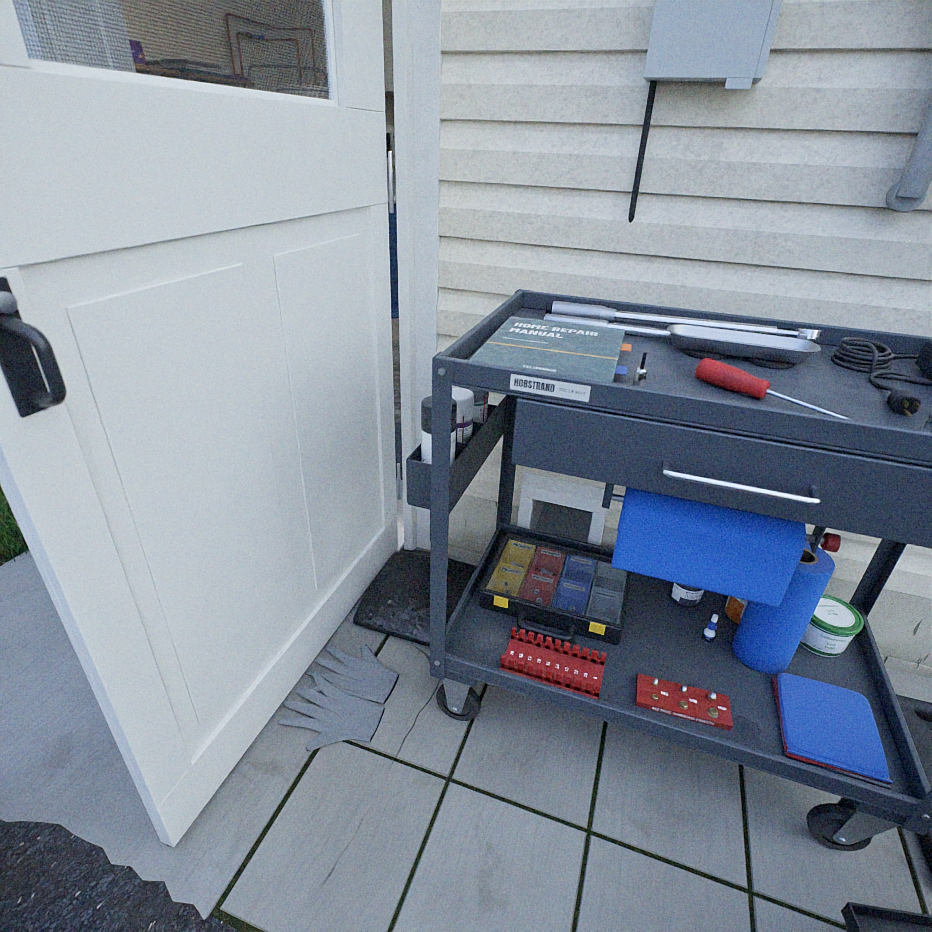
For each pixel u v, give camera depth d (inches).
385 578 61.01
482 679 43.29
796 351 35.42
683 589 50.27
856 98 37.04
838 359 37.49
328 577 53.37
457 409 42.38
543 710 49.94
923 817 34.88
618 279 47.19
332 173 40.55
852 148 38.52
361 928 35.73
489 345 35.34
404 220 49.55
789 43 36.90
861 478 26.97
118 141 25.03
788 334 39.54
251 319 36.12
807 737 39.43
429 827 41.19
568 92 42.25
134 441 29.25
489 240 49.76
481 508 63.40
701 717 40.65
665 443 29.45
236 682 42.21
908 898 38.24
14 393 22.79
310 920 35.99
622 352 38.02
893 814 36.26
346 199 42.90
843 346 37.32
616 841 40.81
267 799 42.44
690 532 34.39
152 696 33.90
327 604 53.43
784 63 37.72
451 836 40.60
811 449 27.16
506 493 57.37
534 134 44.61
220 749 41.65
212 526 36.24
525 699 50.87
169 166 27.74
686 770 45.58
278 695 48.12
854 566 51.86
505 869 38.88
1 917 35.53
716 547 34.25
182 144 28.19
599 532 58.66
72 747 45.44
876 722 41.44
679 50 36.68
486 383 31.42
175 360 30.73
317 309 42.51
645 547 35.93
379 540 62.31
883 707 42.46
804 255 42.02
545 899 37.42
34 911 35.86
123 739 32.84
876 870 39.67
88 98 23.45
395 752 46.00
